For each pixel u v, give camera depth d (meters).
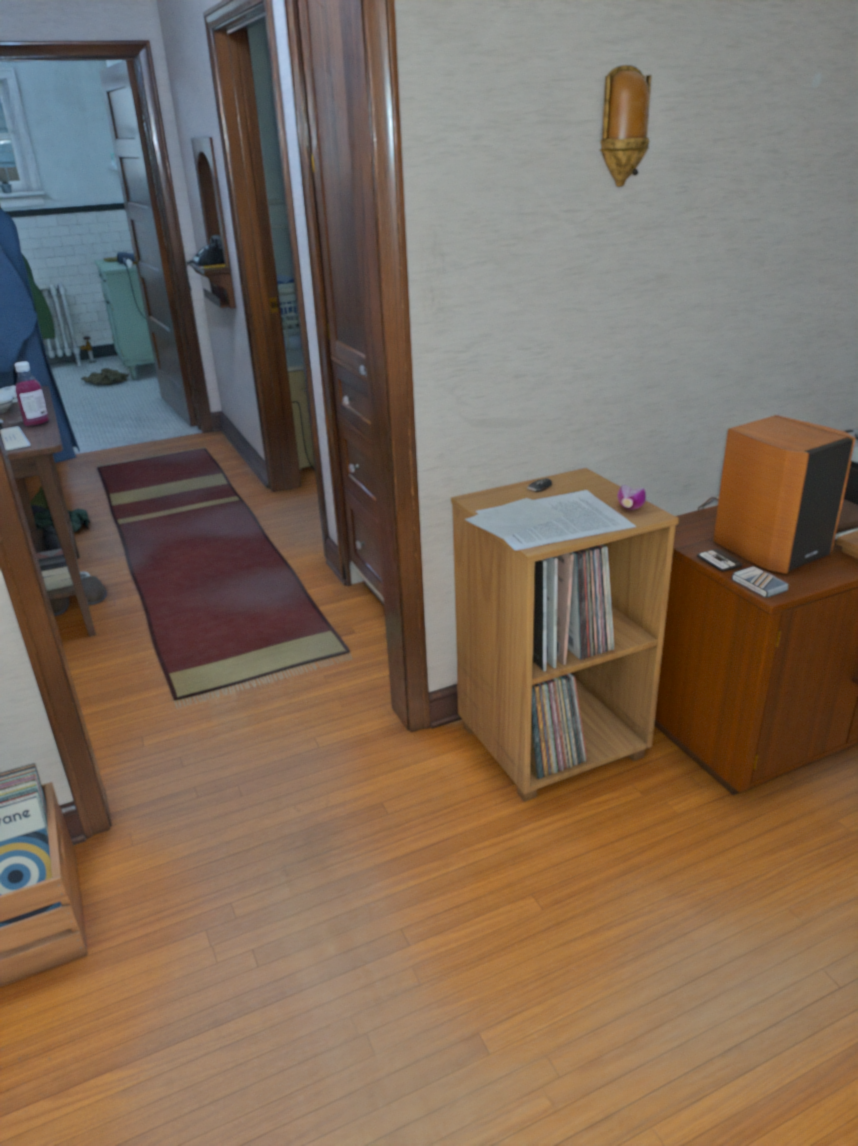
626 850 2.143
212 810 2.326
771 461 2.008
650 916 1.963
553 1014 1.756
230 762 2.501
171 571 3.605
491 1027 1.736
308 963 1.886
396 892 2.053
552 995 1.794
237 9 3.014
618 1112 1.577
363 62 1.773
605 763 2.366
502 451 2.323
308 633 3.118
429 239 1.987
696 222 2.282
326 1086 1.641
